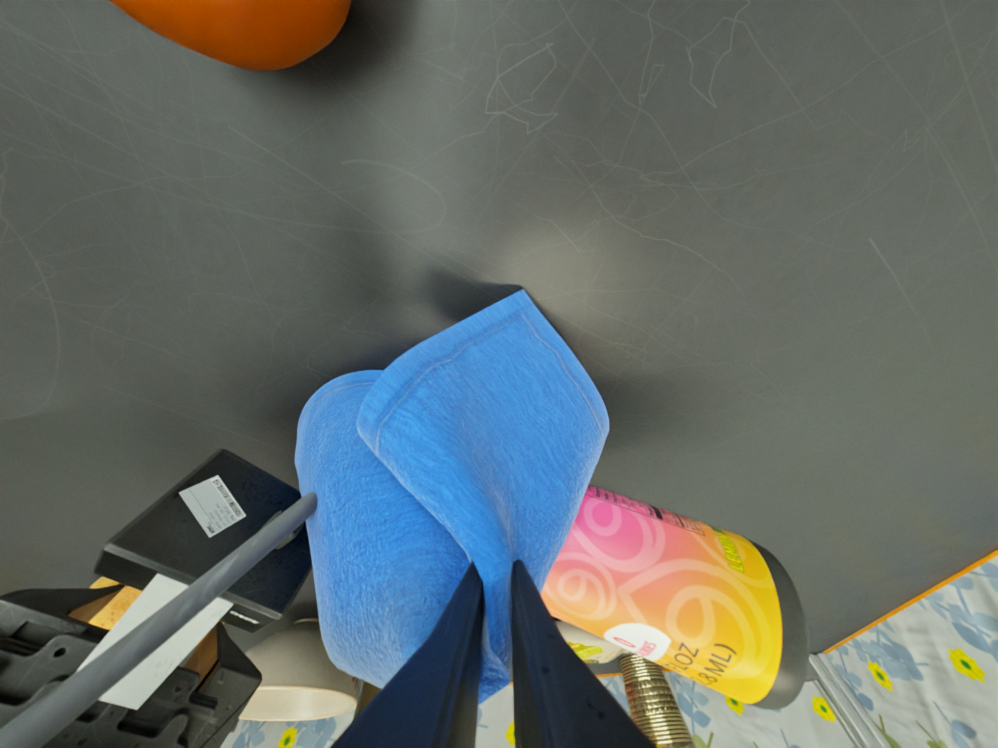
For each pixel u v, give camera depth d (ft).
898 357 0.544
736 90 0.330
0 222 0.366
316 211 0.374
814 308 0.482
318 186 0.360
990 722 1.065
